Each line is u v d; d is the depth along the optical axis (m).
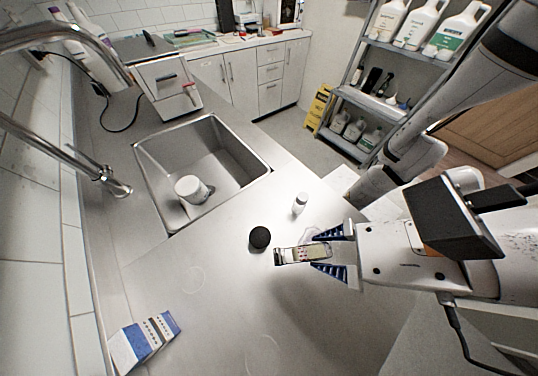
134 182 0.435
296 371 0.245
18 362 0.130
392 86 1.340
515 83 0.158
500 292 0.093
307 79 1.971
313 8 1.454
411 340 0.921
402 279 0.127
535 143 1.454
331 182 0.624
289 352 0.257
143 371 0.228
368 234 0.166
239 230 0.371
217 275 0.317
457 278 0.107
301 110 2.314
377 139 1.507
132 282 0.302
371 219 0.540
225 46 1.174
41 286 0.186
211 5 1.280
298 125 2.098
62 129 0.420
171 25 1.211
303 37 1.572
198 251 0.341
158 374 0.234
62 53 0.761
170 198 0.537
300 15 1.517
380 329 0.278
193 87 0.565
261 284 0.312
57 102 0.471
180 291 0.298
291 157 0.515
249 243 0.356
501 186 0.069
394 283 0.130
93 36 0.207
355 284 0.152
